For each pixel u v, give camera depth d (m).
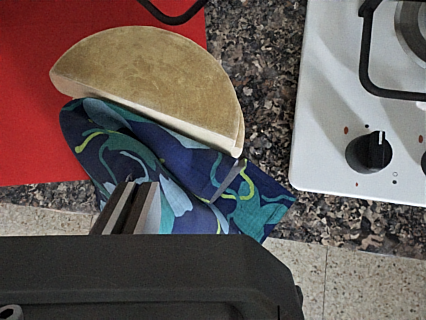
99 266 0.101
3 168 0.367
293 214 0.359
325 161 0.359
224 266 0.100
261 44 0.385
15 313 0.087
